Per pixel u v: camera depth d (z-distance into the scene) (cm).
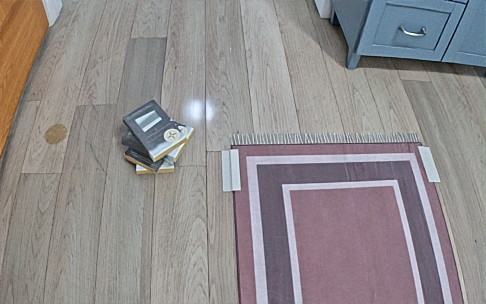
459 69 152.4
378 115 134.5
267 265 103.0
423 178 119.4
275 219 110.7
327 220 110.8
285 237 107.7
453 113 137.1
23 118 129.1
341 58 150.3
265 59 147.8
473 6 114.7
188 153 123.0
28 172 116.9
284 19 162.7
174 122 118.8
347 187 117.1
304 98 137.3
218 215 111.6
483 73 152.6
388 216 111.7
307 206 113.2
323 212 112.2
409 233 108.5
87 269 100.6
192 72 142.7
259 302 97.2
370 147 125.7
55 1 157.1
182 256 104.3
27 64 137.8
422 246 106.0
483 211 113.2
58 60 146.0
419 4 116.4
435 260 103.4
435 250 105.2
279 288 99.4
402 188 117.2
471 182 119.6
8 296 93.7
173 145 111.9
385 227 109.6
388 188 117.1
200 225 109.7
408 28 126.1
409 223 110.3
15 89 128.4
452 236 108.3
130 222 109.2
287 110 133.9
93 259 102.4
